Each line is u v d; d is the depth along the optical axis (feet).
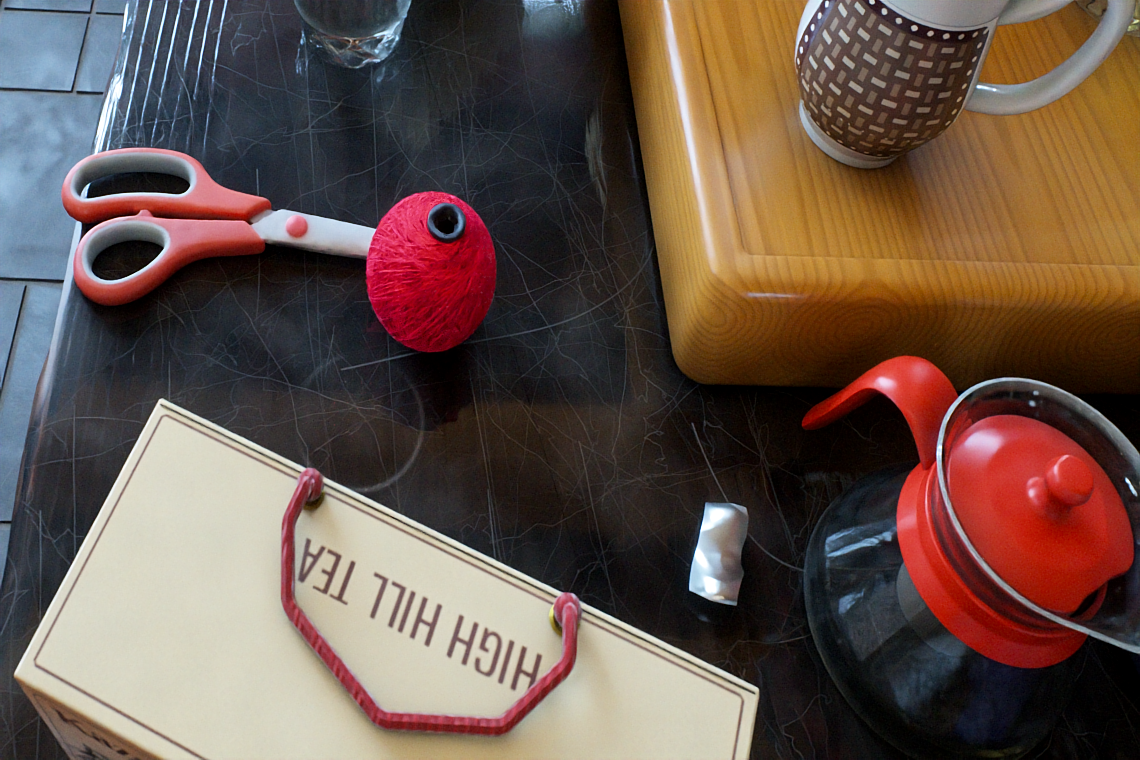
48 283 4.564
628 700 0.968
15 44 5.273
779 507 1.440
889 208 1.437
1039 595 1.084
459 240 1.409
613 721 0.958
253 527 1.039
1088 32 1.643
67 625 0.982
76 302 1.563
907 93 1.319
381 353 1.539
